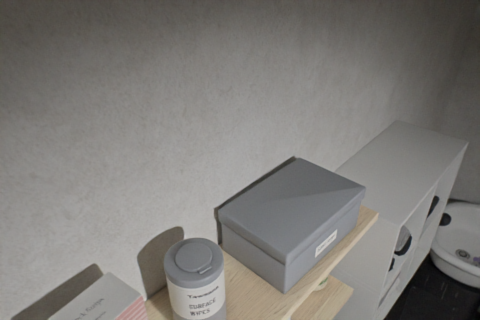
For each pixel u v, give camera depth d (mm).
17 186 498
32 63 457
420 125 1882
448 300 2062
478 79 1996
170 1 568
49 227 555
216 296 662
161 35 578
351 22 996
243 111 795
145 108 605
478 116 2070
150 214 701
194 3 602
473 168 2203
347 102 1157
